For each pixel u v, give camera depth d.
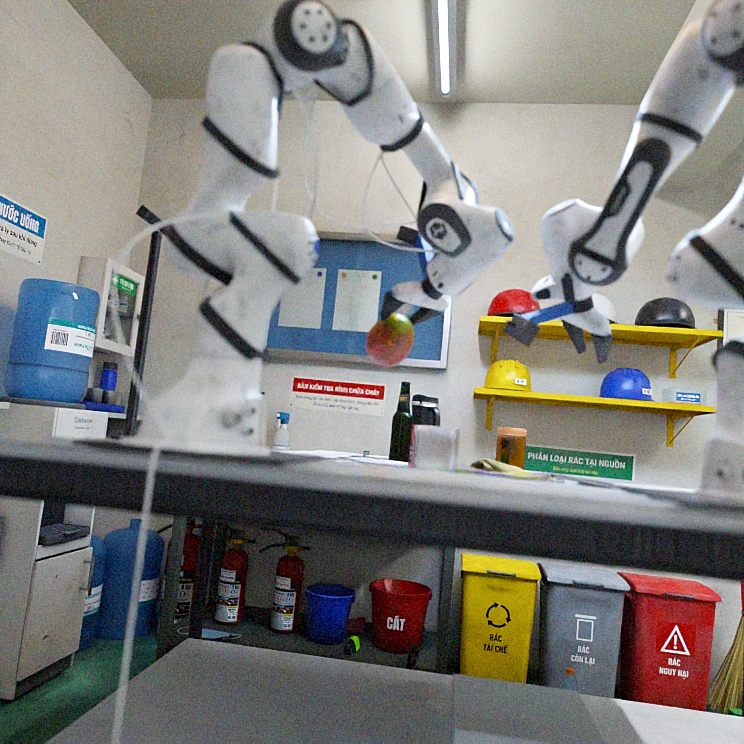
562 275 1.169
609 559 0.742
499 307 2.550
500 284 2.801
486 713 1.207
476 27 2.402
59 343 2.109
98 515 2.922
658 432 2.628
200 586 2.052
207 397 0.854
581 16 2.289
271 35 0.903
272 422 2.864
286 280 0.949
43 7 2.345
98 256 2.813
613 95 2.764
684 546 0.700
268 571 2.779
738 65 0.773
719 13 0.763
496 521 0.725
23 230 2.329
